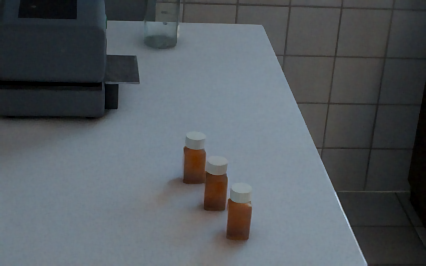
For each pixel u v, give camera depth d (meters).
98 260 1.108
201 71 1.601
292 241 1.171
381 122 3.026
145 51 1.659
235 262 1.124
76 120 1.413
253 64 1.642
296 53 2.890
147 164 1.313
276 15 2.830
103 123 1.411
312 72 2.924
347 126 3.019
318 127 3.009
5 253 1.108
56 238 1.142
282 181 1.298
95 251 1.124
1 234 1.141
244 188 1.147
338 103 2.981
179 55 1.654
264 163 1.338
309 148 1.387
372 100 2.988
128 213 1.201
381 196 3.110
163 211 1.211
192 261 1.120
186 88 1.538
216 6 2.798
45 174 1.270
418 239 2.901
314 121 2.998
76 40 1.353
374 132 3.039
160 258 1.120
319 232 1.193
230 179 1.293
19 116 1.412
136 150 1.345
